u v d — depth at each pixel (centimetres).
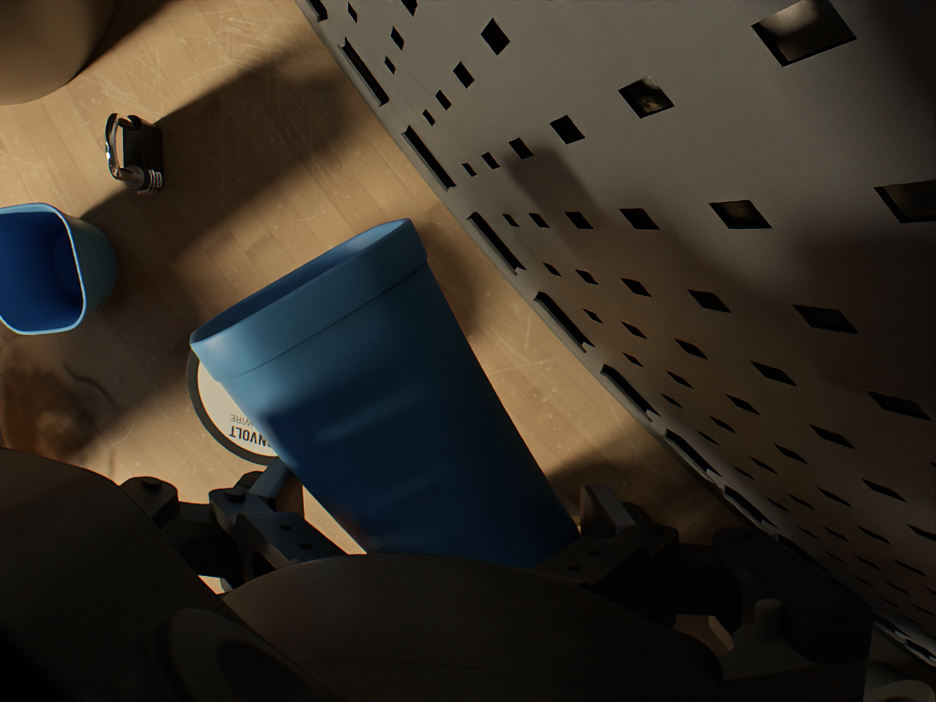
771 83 10.4
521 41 16.6
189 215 39.5
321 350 14.4
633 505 17.8
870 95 9.0
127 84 39.6
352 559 6.7
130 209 37.9
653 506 46.0
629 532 14.5
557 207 23.5
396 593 5.9
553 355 46.5
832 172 10.6
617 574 11.4
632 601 12.0
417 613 5.5
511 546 15.4
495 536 15.2
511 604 6.2
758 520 39.5
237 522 10.7
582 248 24.6
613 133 15.8
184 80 41.4
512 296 46.5
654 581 13.8
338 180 44.0
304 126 44.0
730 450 30.3
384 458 14.5
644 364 30.5
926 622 30.6
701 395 26.5
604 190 18.7
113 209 37.4
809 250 12.6
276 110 43.5
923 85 8.2
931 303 10.8
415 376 15.5
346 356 14.7
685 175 14.4
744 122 11.5
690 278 18.2
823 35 23.3
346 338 14.8
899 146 9.1
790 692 9.2
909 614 31.8
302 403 13.9
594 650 5.7
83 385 33.2
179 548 10.6
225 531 11.4
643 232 18.6
